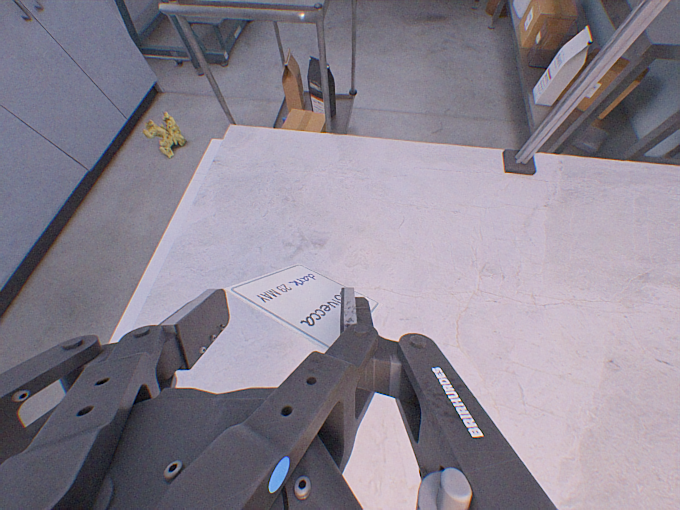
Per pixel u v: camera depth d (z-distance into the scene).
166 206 1.527
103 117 1.549
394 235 0.470
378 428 0.348
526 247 0.453
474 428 0.051
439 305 0.415
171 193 1.566
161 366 0.088
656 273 0.428
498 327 0.398
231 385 0.374
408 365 0.070
